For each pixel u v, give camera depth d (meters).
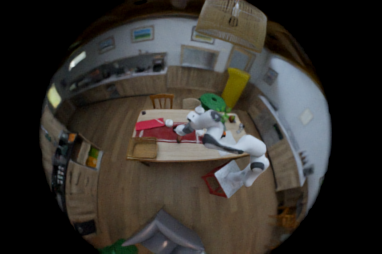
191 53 2.078
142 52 1.697
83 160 0.827
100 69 1.700
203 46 1.764
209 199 1.268
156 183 1.345
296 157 0.891
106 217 0.730
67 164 0.430
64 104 1.279
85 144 0.928
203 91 3.159
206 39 1.548
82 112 2.015
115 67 1.894
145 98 2.575
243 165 1.676
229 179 0.878
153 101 1.364
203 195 1.307
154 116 1.198
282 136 1.363
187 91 3.013
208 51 1.888
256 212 1.035
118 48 1.370
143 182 1.316
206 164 1.640
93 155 1.137
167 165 1.553
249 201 1.210
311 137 0.639
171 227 0.564
